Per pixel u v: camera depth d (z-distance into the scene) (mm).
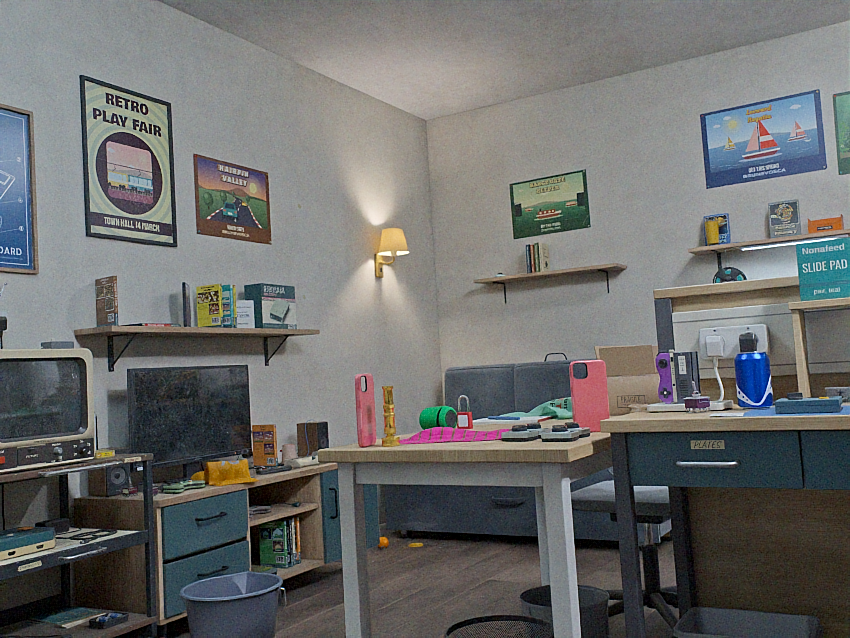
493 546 4350
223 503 3163
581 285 5113
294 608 3407
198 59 3904
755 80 4656
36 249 3091
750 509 1972
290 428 4230
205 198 3859
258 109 4231
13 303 3014
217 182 3934
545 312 5223
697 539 2028
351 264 4803
